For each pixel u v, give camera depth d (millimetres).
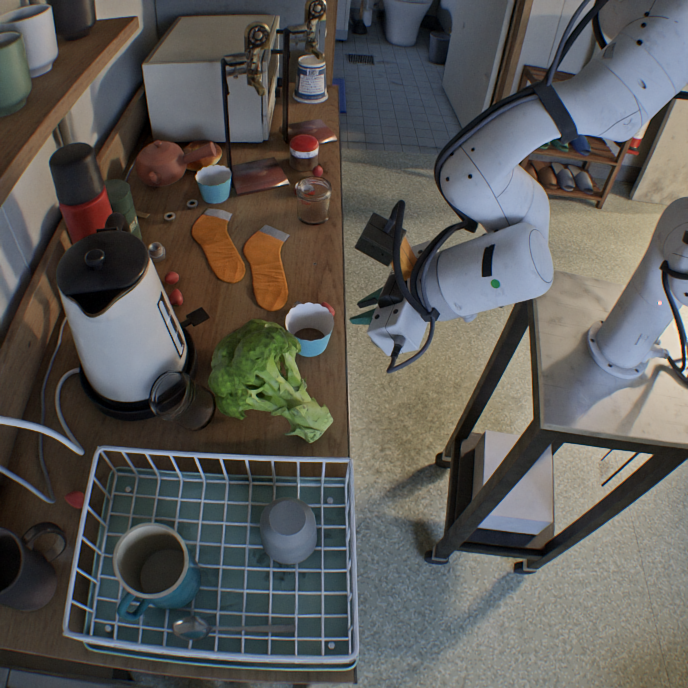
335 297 862
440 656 1194
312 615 527
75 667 814
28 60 477
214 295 846
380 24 4181
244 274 880
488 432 1309
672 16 374
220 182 1031
